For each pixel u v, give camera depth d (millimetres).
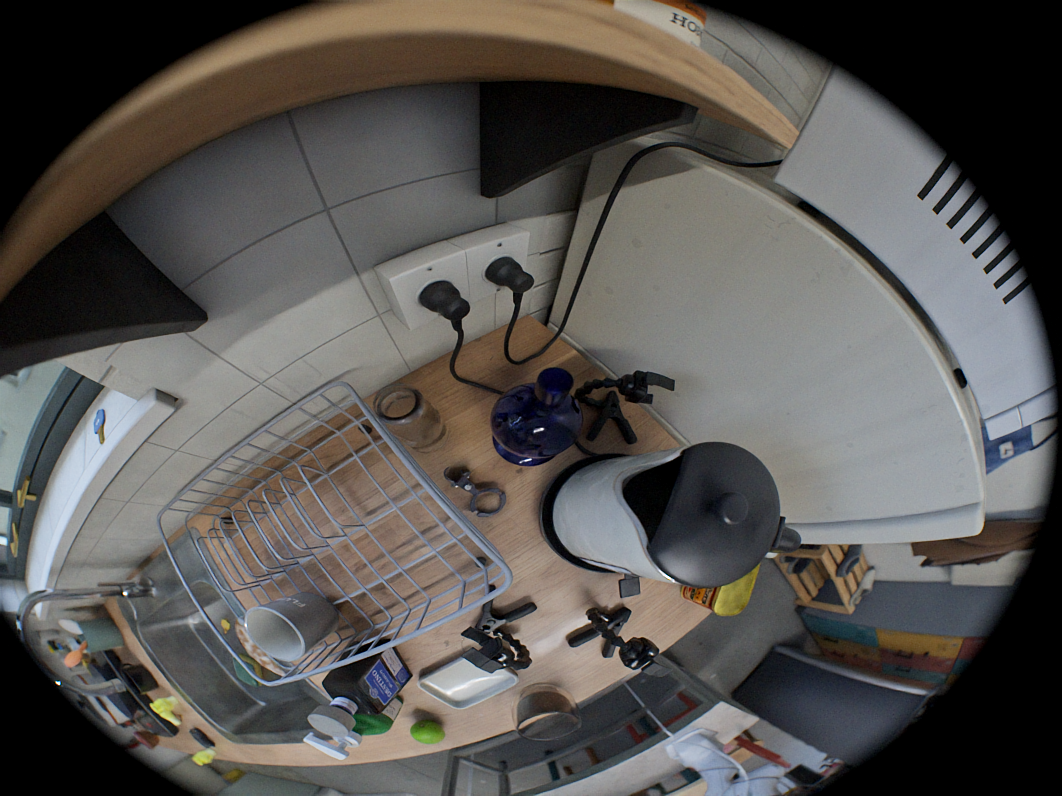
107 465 133
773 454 275
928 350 68
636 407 419
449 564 315
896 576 476
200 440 243
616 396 403
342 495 340
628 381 305
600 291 338
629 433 384
